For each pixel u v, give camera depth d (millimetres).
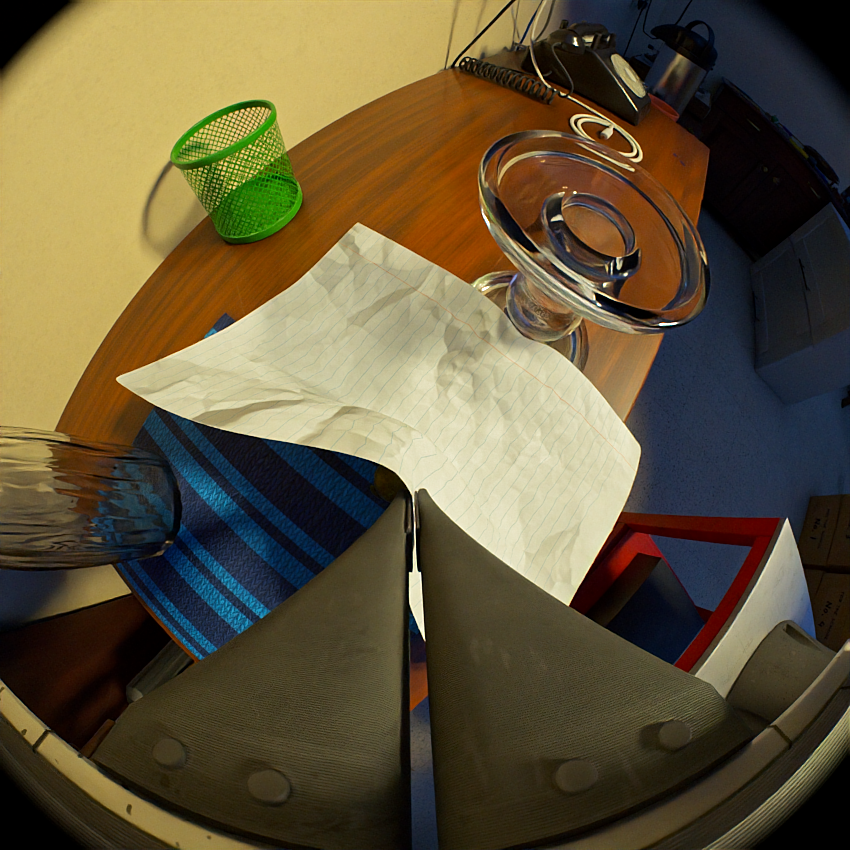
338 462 206
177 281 232
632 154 280
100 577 384
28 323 141
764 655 224
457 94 292
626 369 227
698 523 489
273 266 235
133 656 349
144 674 232
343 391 213
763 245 1048
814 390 819
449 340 214
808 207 618
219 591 187
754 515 943
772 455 995
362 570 64
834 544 653
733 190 968
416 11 196
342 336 223
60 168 93
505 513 205
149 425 205
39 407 188
